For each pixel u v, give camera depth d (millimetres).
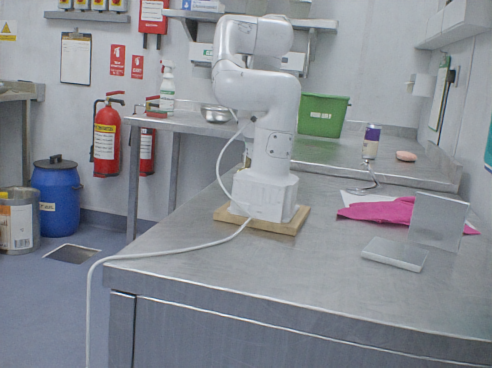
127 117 2291
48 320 2089
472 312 649
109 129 2914
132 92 2997
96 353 1896
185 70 2878
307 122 2282
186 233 845
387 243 868
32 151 3285
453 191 1413
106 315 2184
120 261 703
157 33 2823
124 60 2959
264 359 659
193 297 665
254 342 657
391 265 796
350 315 614
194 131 2221
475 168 1377
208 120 2380
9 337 1920
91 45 2987
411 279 746
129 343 716
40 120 3212
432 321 616
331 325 622
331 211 1080
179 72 2890
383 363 616
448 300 682
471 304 674
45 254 2763
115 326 716
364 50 2596
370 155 1672
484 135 1328
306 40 2540
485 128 1327
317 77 2693
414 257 811
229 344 668
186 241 807
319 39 2644
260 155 924
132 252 739
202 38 2678
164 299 679
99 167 2975
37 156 3283
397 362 611
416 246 903
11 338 1915
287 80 891
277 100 888
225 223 921
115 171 3016
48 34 3054
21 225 2678
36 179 2924
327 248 844
